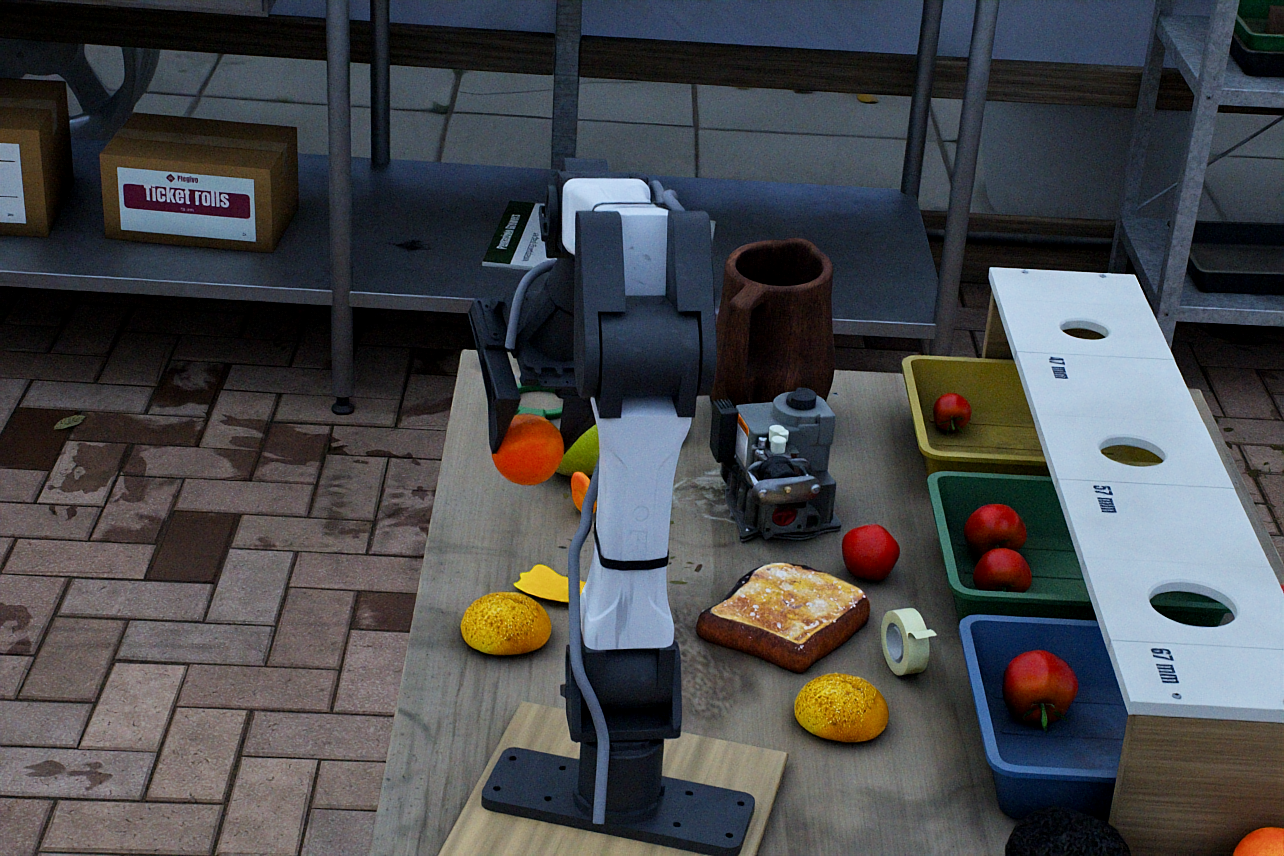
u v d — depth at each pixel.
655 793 1.661
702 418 2.282
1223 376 4.370
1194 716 1.616
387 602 3.457
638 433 1.517
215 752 3.094
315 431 3.936
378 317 4.360
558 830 1.657
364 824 2.974
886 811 1.722
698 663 1.884
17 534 3.566
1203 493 1.893
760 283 2.168
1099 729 1.835
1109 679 1.881
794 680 1.871
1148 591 1.746
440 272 3.980
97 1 3.652
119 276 3.873
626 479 1.536
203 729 3.140
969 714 1.845
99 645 3.307
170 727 3.142
